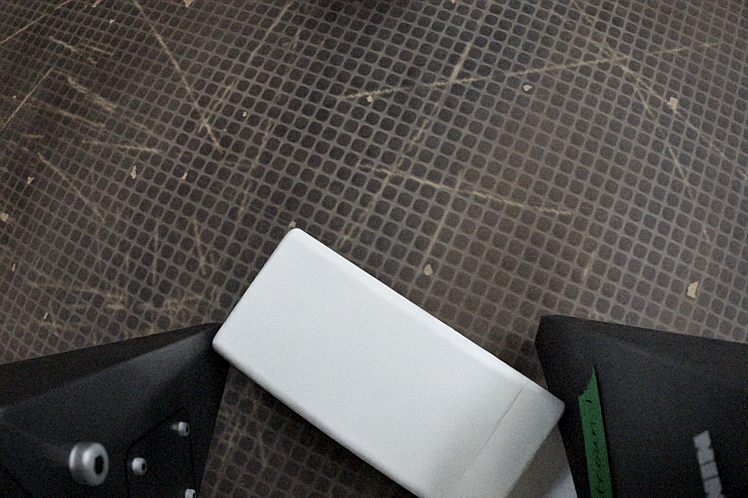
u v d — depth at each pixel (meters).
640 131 0.154
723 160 0.149
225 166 0.167
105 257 0.165
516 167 0.156
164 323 0.158
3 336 0.164
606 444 0.090
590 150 0.155
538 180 0.154
